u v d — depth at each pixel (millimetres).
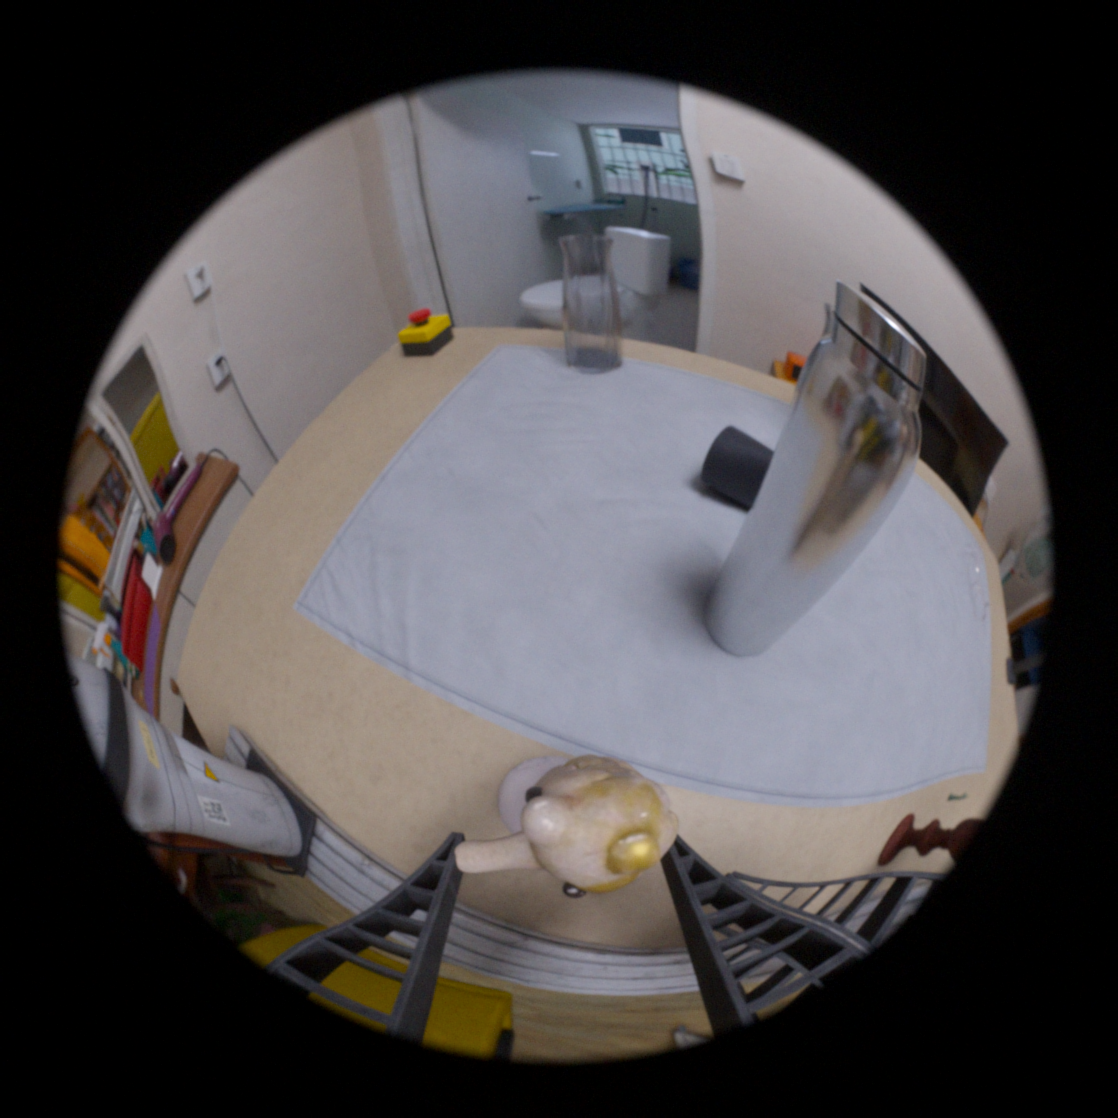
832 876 136
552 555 342
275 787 205
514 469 399
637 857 66
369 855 205
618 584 322
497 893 200
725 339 872
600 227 2458
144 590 342
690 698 269
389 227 761
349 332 1051
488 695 285
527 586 329
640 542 341
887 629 264
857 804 183
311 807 225
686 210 1888
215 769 130
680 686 274
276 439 961
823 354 99
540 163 1172
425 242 925
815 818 194
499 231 1235
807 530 149
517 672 292
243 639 326
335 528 388
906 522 321
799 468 137
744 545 208
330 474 439
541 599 322
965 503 435
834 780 208
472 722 275
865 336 70
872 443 94
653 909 180
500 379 495
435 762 260
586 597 319
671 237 2297
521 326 1822
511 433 430
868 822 161
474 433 437
